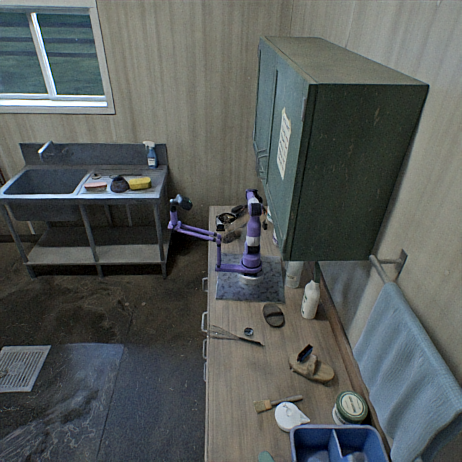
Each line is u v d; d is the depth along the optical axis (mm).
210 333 1532
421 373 752
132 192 2604
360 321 1302
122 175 2817
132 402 2129
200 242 3507
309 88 868
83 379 2248
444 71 821
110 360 2368
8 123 2757
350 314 1398
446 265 817
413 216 952
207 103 2734
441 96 832
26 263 2870
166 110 2752
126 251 3031
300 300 1710
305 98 890
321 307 1674
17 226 3340
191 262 3245
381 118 920
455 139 785
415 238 943
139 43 2466
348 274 1417
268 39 1643
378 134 946
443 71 825
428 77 882
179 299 2851
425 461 787
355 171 1010
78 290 2911
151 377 2270
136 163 2984
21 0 2279
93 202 2529
